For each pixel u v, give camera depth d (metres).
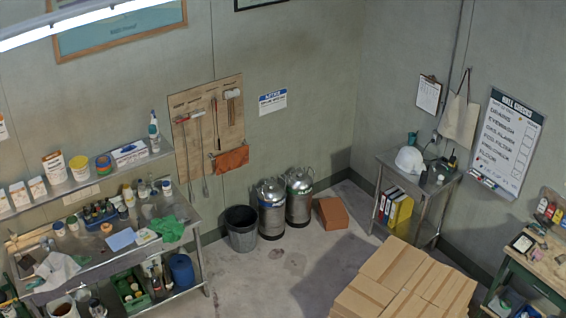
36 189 2.644
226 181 3.957
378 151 4.457
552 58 2.591
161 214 3.198
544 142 2.863
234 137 3.742
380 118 4.270
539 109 2.816
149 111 3.159
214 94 3.411
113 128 3.042
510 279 3.495
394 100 4.031
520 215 3.237
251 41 3.390
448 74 3.379
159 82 3.094
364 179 4.794
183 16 2.921
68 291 2.719
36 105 2.592
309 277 3.923
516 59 2.842
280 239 4.290
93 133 2.960
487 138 3.288
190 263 3.494
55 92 2.639
